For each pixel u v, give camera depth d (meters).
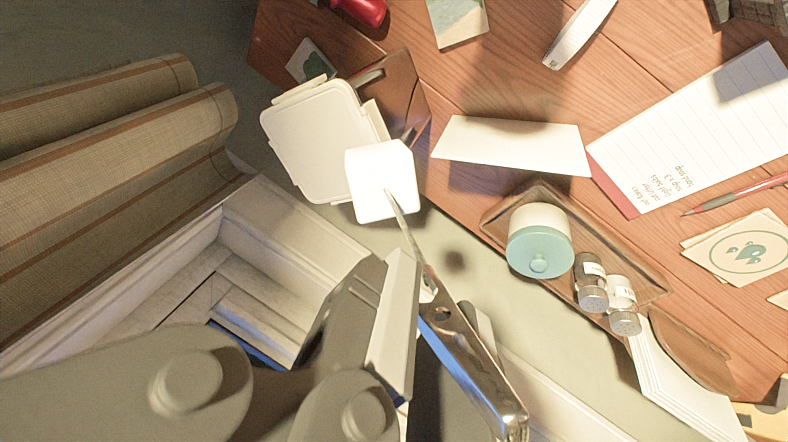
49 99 0.239
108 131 0.245
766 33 0.301
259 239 0.435
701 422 0.429
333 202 0.360
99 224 0.283
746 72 0.315
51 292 0.256
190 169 0.357
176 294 0.402
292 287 0.472
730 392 0.458
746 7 0.268
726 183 0.383
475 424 0.053
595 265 0.465
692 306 0.493
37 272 0.250
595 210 0.458
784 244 0.390
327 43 0.452
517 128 0.400
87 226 0.273
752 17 0.265
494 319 0.571
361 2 0.372
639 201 0.422
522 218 0.456
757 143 0.344
